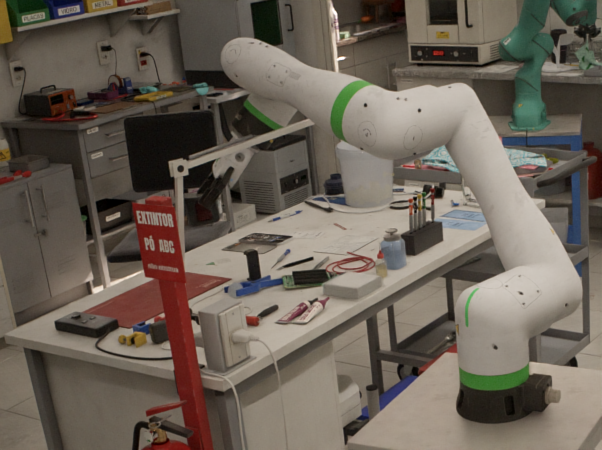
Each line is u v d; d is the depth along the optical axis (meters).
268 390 2.611
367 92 2.090
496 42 5.409
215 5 5.845
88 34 5.671
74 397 2.781
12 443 4.028
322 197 3.685
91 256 5.416
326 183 3.674
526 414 2.166
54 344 2.651
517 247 2.189
